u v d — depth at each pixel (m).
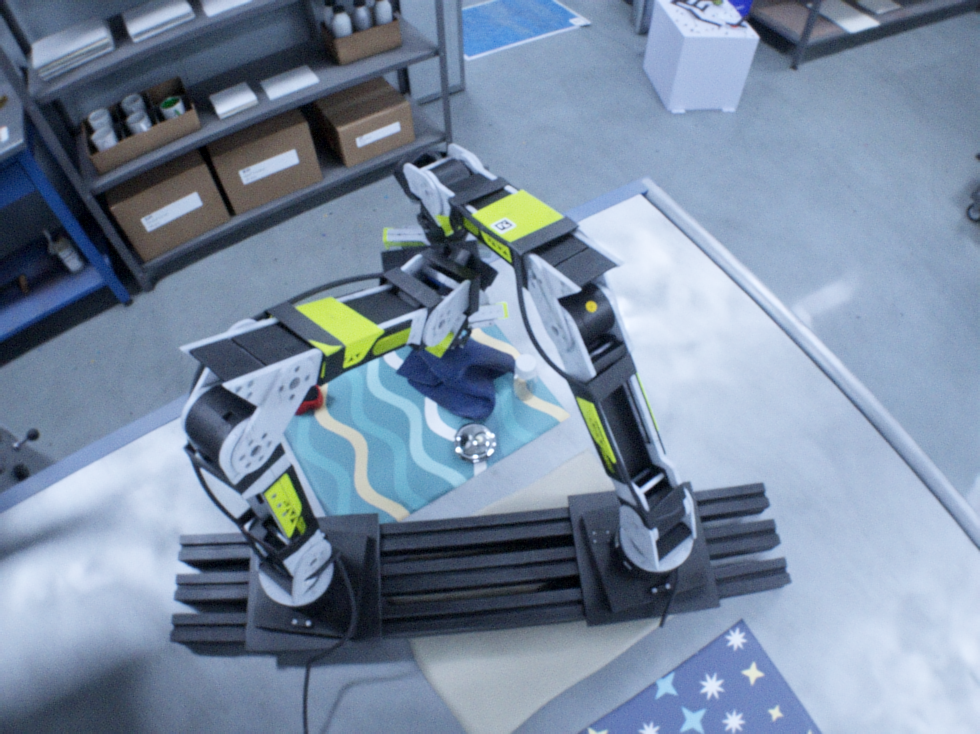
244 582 0.789
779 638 0.774
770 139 2.852
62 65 1.594
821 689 0.731
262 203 2.427
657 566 0.700
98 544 0.849
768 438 0.942
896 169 2.765
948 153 2.873
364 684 0.754
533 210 0.628
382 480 0.913
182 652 0.768
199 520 0.876
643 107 2.974
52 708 0.710
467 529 0.838
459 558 0.809
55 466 0.920
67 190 2.283
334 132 2.442
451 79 2.959
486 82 3.095
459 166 0.703
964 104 3.179
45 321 2.276
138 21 1.687
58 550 0.841
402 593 0.806
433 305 0.608
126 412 2.042
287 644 0.739
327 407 0.981
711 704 0.730
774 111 2.991
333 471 0.920
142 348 2.193
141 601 0.805
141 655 0.762
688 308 1.085
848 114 3.014
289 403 0.472
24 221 2.250
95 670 0.745
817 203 2.600
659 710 0.730
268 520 0.645
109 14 1.876
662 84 2.966
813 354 1.038
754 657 0.761
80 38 1.602
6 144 1.558
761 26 3.536
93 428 2.006
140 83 2.152
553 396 0.989
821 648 0.762
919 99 3.162
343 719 0.729
